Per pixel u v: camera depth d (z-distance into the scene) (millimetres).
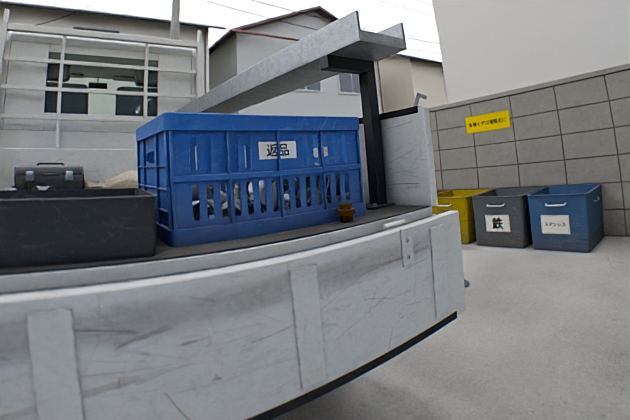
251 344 532
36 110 2024
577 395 767
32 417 333
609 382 780
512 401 811
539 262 1917
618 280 1412
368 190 1186
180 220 672
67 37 2225
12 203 461
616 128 2136
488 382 922
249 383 509
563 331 1114
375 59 1170
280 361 550
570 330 1108
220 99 1753
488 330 1255
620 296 1257
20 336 357
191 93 2695
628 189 2029
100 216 533
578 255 1879
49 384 355
